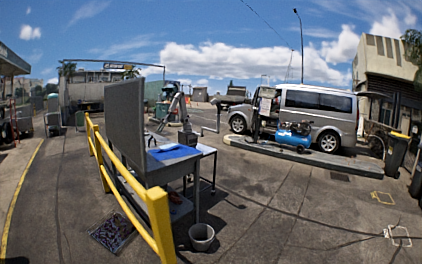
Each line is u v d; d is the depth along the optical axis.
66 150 2.656
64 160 2.194
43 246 0.491
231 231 1.358
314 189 2.022
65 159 2.245
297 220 1.424
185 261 0.963
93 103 9.268
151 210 0.530
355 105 2.967
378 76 5.996
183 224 1.424
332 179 2.243
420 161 0.850
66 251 0.622
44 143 2.683
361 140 4.463
